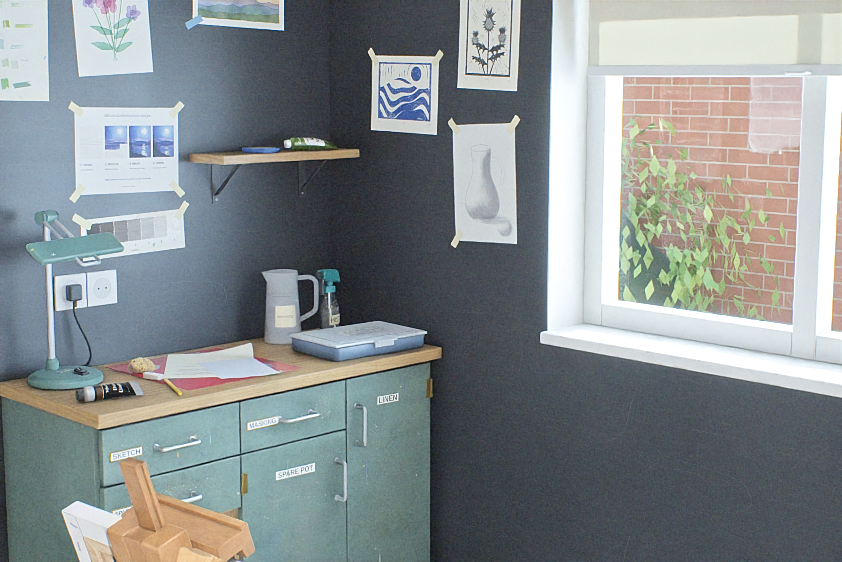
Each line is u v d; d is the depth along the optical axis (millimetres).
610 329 3319
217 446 3093
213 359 3391
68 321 3274
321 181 3797
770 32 2913
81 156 3250
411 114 3561
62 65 3189
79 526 1168
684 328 3188
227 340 3622
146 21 3338
